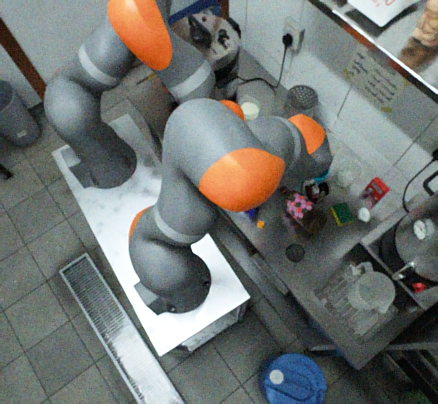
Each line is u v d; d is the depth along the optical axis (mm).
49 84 1066
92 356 1975
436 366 1235
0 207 2326
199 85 933
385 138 1259
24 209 2315
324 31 1197
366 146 1368
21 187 2374
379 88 1146
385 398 1850
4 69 2274
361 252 1290
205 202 692
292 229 1331
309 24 1234
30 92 2510
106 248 1333
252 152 548
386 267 1145
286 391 1564
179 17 2814
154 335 1215
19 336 2028
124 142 1407
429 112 1048
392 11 803
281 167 615
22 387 1931
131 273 1295
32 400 1907
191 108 561
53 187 2365
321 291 1226
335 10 848
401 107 1121
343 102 1328
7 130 2286
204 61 930
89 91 1085
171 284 875
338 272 1263
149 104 1563
